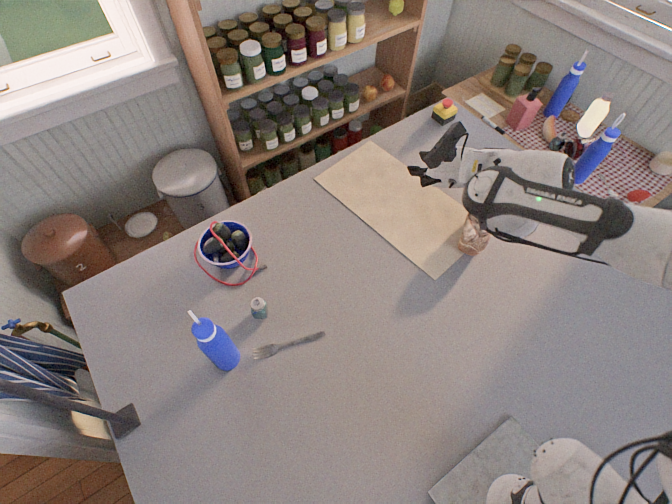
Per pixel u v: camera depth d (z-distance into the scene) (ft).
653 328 3.477
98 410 2.714
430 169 2.912
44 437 3.835
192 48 4.294
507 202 2.093
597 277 3.757
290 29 4.578
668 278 1.737
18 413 3.457
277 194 4.379
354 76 6.642
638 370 3.282
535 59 5.743
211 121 5.427
